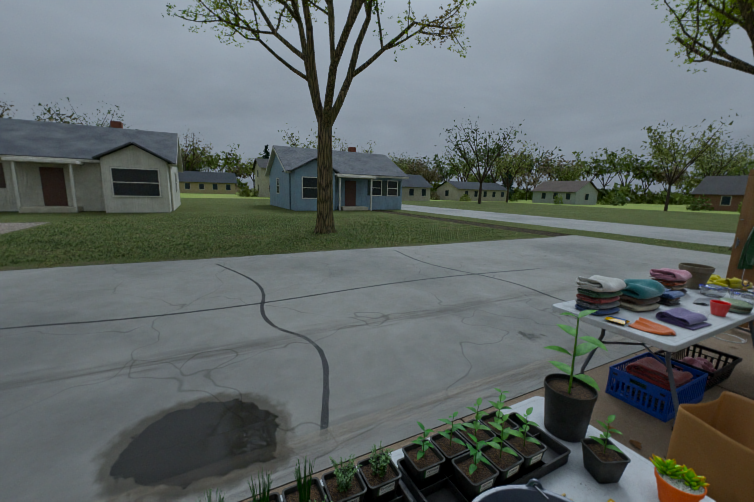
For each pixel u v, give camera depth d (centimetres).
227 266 662.1
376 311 436.4
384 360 310.4
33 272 579.5
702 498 83.9
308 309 437.0
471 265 732.9
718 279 319.8
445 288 550.4
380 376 283.3
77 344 325.1
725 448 109.2
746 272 394.3
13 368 280.3
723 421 135.5
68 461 188.2
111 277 561.7
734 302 245.7
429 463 91.8
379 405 244.9
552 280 621.7
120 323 376.9
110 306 428.4
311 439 209.8
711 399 263.4
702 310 248.8
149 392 252.9
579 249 996.8
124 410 232.0
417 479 89.8
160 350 317.7
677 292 259.4
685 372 254.6
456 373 291.3
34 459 189.0
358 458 195.9
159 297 467.9
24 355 301.8
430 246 977.2
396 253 851.4
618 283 233.9
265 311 425.7
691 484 85.7
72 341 331.0
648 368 254.5
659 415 237.6
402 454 104.5
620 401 257.6
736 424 132.2
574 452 107.2
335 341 346.6
